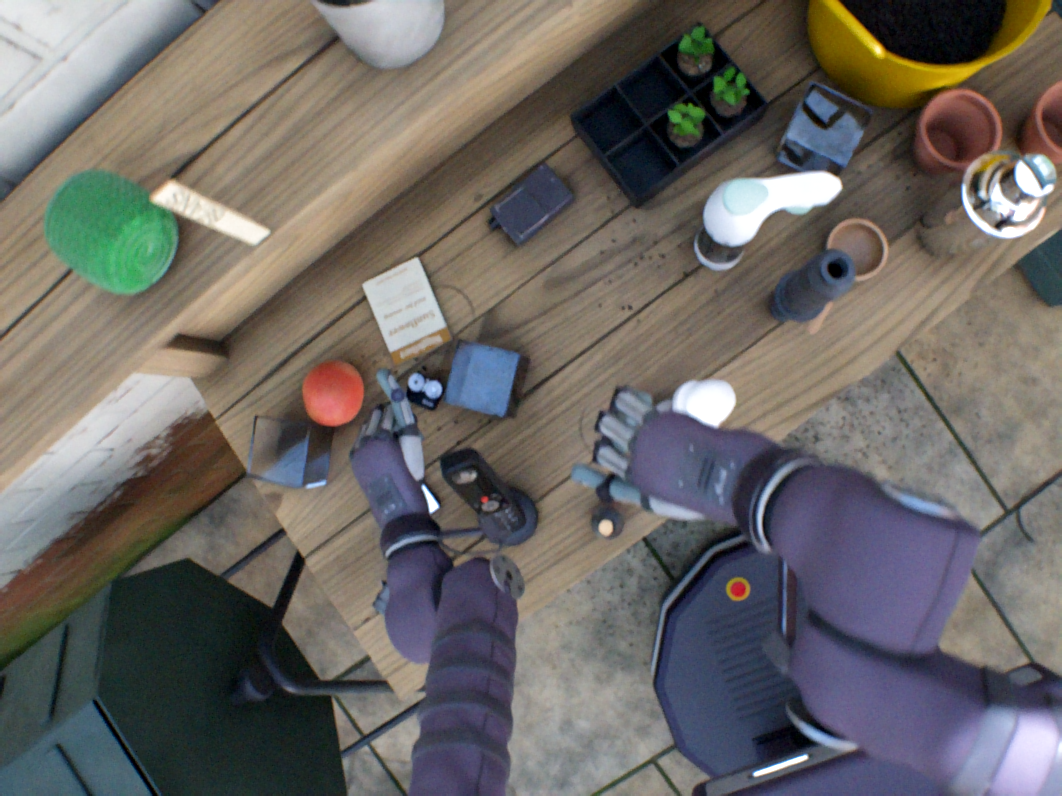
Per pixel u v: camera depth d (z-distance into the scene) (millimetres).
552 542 942
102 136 551
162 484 1576
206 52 539
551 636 1826
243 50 534
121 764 908
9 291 563
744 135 910
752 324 910
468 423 959
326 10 440
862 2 817
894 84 805
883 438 1720
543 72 912
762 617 1508
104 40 536
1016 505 1679
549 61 896
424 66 514
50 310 555
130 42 554
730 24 916
